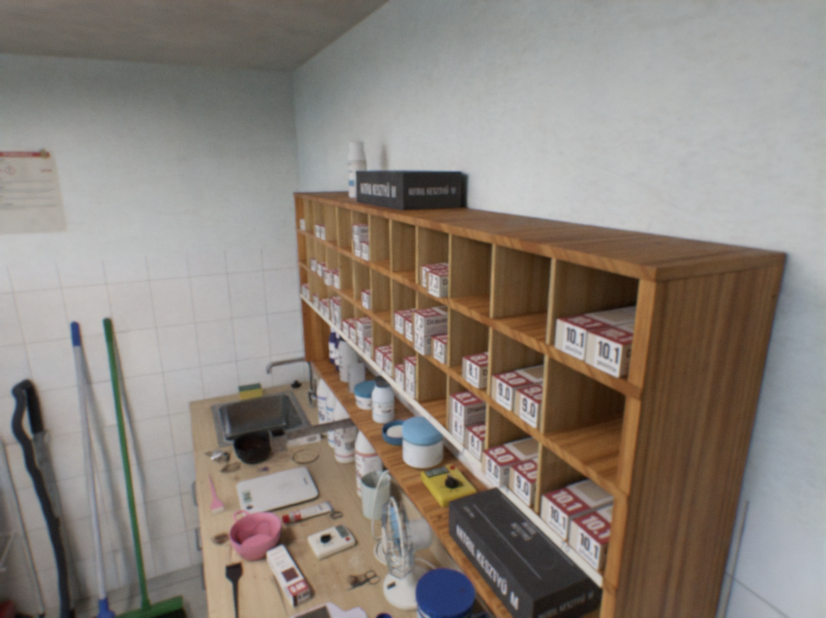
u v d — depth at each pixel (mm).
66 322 1978
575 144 708
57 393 2025
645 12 584
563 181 738
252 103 2065
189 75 1950
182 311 2146
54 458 2078
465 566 840
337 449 1703
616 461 517
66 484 2121
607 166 661
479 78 898
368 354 1088
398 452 1171
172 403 2221
